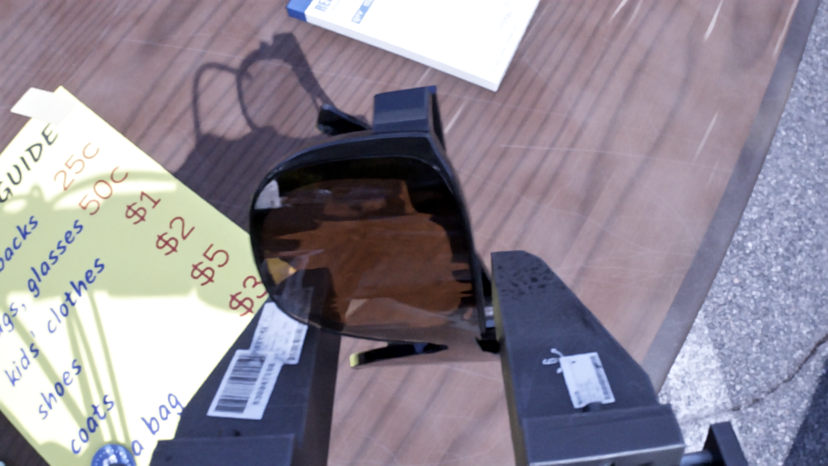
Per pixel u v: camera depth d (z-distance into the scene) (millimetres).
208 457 135
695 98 438
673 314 387
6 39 471
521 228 407
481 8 452
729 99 438
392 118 135
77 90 450
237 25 464
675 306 389
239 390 161
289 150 428
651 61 449
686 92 440
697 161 422
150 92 446
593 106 436
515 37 443
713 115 434
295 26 462
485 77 432
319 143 137
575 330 167
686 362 1101
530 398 150
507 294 182
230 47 458
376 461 361
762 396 1074
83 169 427
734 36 458
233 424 152
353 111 437
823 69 1312
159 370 379
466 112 436
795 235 1177
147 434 366
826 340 1104
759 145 426
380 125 135
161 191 419
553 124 432
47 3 481
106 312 392
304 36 459
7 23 477
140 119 439
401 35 445
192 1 474
